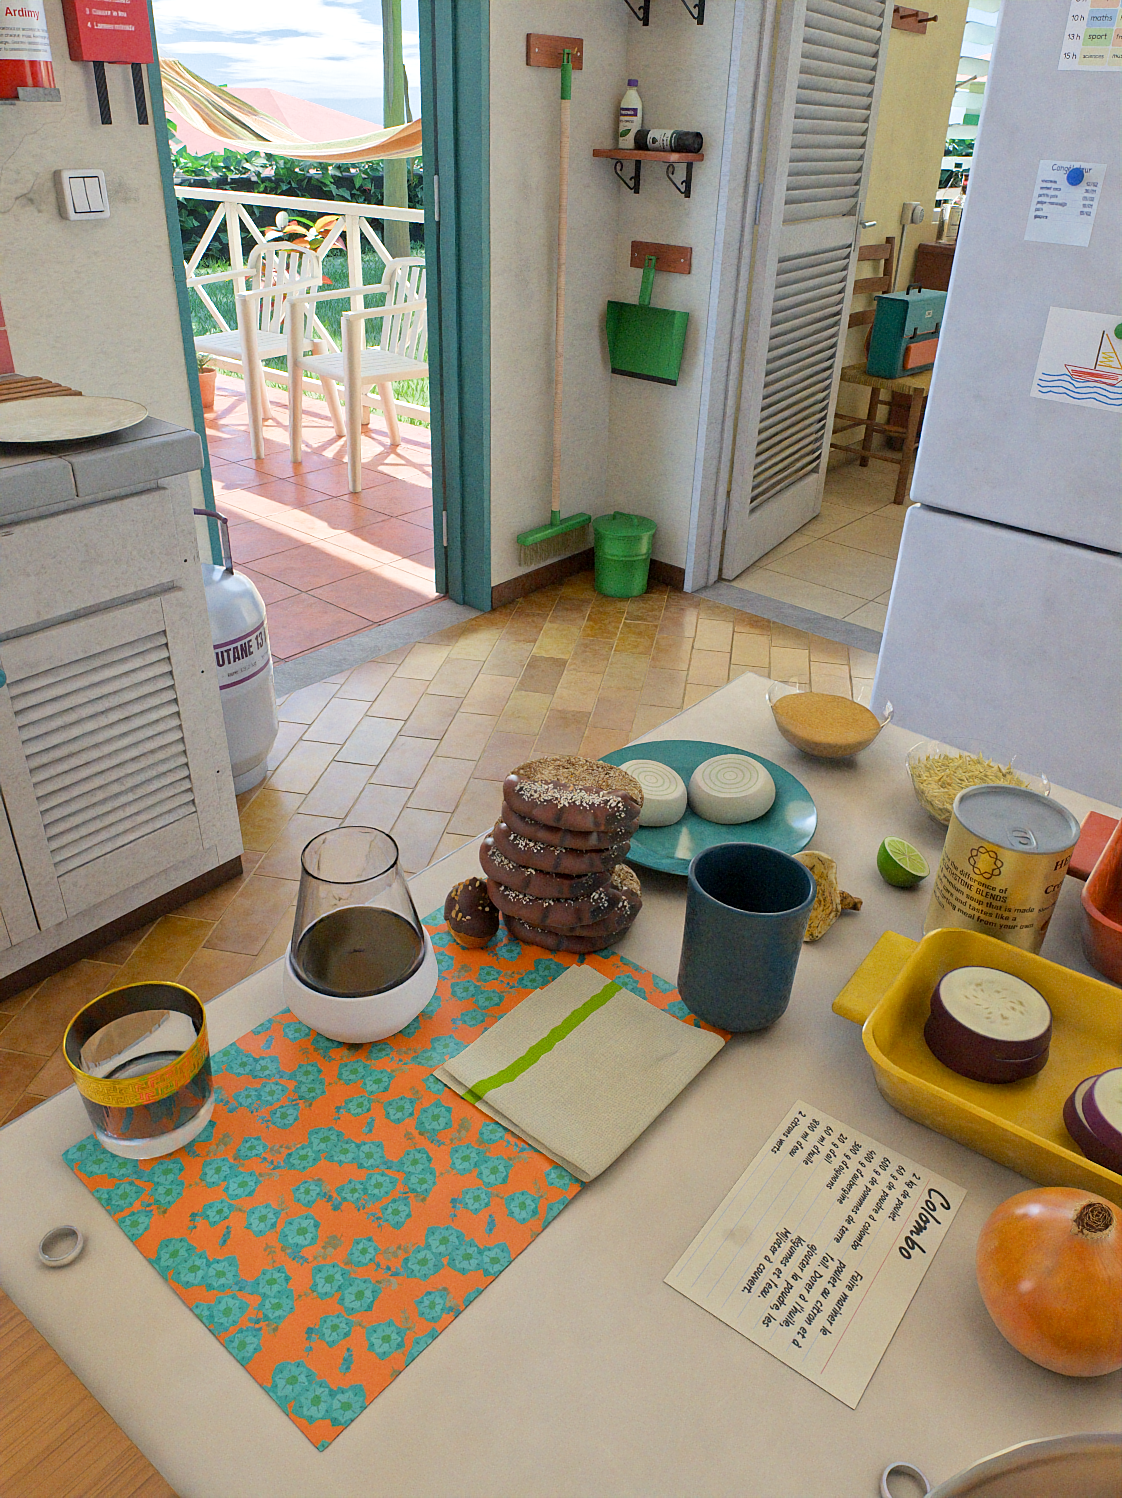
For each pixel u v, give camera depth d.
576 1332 0.517
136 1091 0.558
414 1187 0.583
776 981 0.659
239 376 5.921
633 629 3.111
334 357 4.292
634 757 0.949
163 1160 0.592
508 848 0.719
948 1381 0.500
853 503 4.210
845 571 3.568
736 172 2.789
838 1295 0.536
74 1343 0.502
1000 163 1.737
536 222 2.795
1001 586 2.002
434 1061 0.658
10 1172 0.583
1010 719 2.087
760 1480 0.461
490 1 2.439
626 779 0.735
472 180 2.623
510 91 2.577
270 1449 0.465
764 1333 0.518
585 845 0.703
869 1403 0.490
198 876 1.989
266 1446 0.466
